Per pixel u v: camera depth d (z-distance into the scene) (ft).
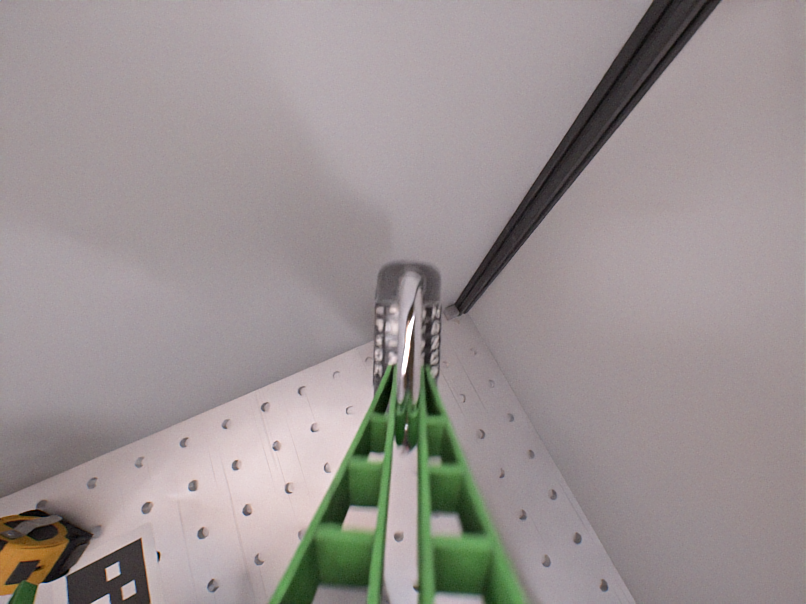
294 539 1.196
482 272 1.268
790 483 0.601
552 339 1.097
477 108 0.515
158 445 1.275
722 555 0.794
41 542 0.995
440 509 0.255
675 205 0.606
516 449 1.409
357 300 1.006
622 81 0.568
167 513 1.188
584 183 0.765
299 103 0.380
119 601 1.076
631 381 0.854
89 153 0.329
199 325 0.719
